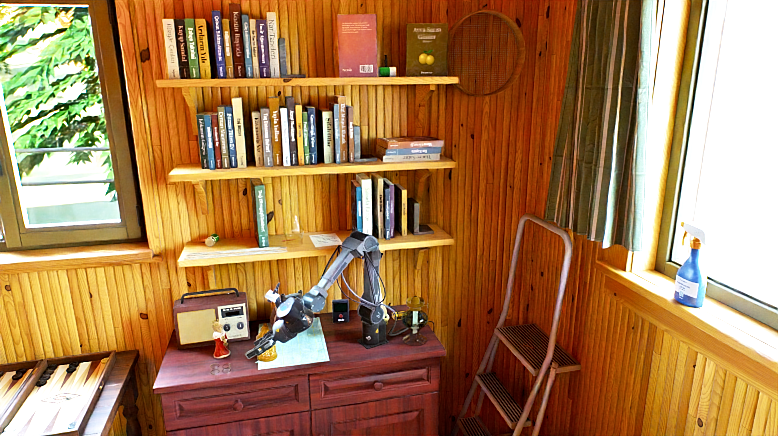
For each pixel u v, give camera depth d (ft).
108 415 5.385
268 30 5.662
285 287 7.017
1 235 6.359
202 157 5.853
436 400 6.426
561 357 6.740
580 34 5.418
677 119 5.139
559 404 7.182
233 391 5.780
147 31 5.870
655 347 5.265
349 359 6.029
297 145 5.985
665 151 5.241
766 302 4.390
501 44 6.821
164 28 5.411
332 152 6.175
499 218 7.481
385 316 7.096
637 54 4.858
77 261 6.171
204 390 5.699
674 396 5.056
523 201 7.490
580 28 5.401
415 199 7.063
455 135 6.999
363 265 6.785
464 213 7.348
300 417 6.056
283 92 6.376
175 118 6.163
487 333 7.945
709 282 4.899
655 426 5.347
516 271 7.775
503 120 7.117
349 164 6.107
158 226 6.409
